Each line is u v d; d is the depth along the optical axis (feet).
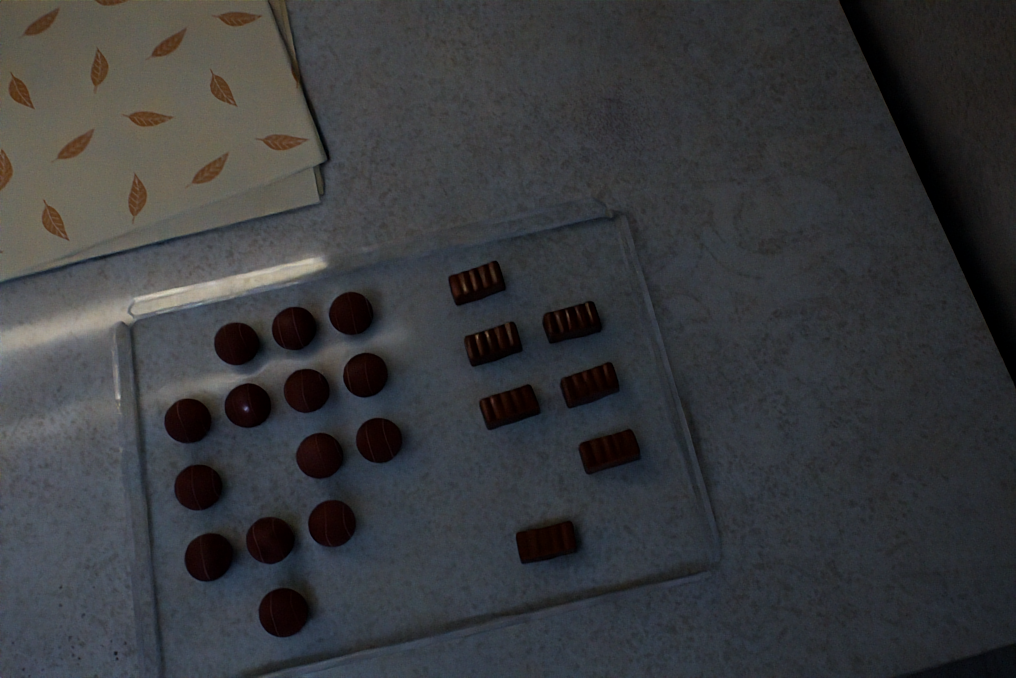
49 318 2.484
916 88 2.582
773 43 2.666
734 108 2.603
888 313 2.394
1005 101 2.213
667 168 2.552
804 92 2.611
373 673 2.165
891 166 2.527
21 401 2.413
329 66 2.701
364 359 2.319
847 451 2.285
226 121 2.632
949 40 2.372
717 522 2.244
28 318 2.486
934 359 2.350
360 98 2.663
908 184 2.508
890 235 2.463
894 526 2.224
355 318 2.362
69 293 2.505
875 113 2.580
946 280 2.416
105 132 2.637
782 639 2.153
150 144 2.618
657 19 2.707
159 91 2.673
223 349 2.350
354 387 2.314
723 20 2.697
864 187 2.510
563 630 2.179
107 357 2.442
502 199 2.542
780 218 2.491
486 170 2.573
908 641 2.141
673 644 2.159
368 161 2.597
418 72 2.683
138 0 2.778
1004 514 2.222
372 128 2.630
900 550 2.206
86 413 2.395
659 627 2.172
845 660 2.133
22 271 2.509
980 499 2.236
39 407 2.406
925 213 2.479
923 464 2.268
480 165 2.578
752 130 2.579
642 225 2.501
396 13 2.751
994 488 2.243
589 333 2.383
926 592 2.173
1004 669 2.943
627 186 2.540
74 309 2.489
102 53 2.723
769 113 2.594
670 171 2.549
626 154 2.571
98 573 2.264
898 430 2.297
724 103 2.610
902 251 2.447
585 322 2.352
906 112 2.666
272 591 2.168
